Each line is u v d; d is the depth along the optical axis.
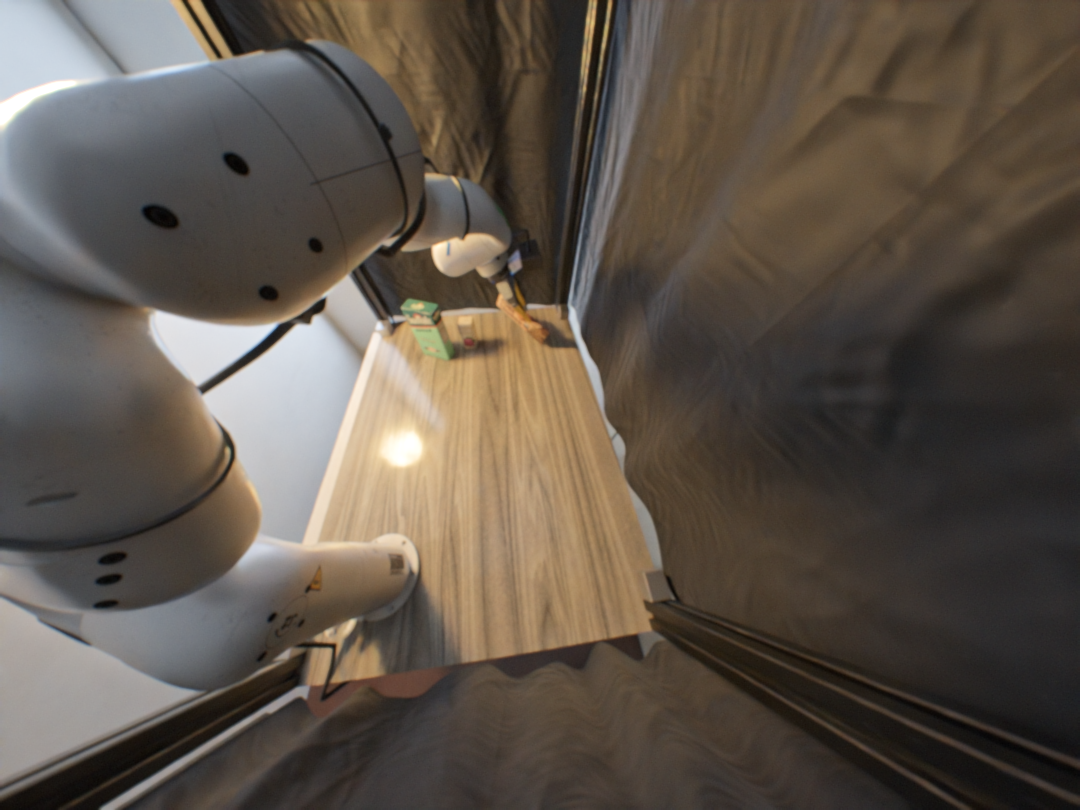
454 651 0.368
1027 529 0.111
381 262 0.665
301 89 0.104
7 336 0.092
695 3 0.242
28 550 0.099
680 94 0.279
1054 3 0.093
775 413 0.208
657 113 0.316
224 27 0.335
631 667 0.305
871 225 0.150
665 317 0.340
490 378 0.674
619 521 0.469
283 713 0.309
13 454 0.090
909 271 0.129
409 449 0.559
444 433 0.581
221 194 0.086
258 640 0.176
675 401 0.363
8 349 0.091
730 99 0.229
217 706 0.256
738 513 0.274
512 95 0.449
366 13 0.360
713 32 0.233
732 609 0.279
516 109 0.464
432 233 0.282
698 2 0.238
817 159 0.165
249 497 0.176
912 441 0.143
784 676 0.175
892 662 0.153
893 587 0.154
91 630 0.166
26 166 0.062
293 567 0.207
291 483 0.849
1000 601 0.117
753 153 0.205
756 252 0.216
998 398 0.114
